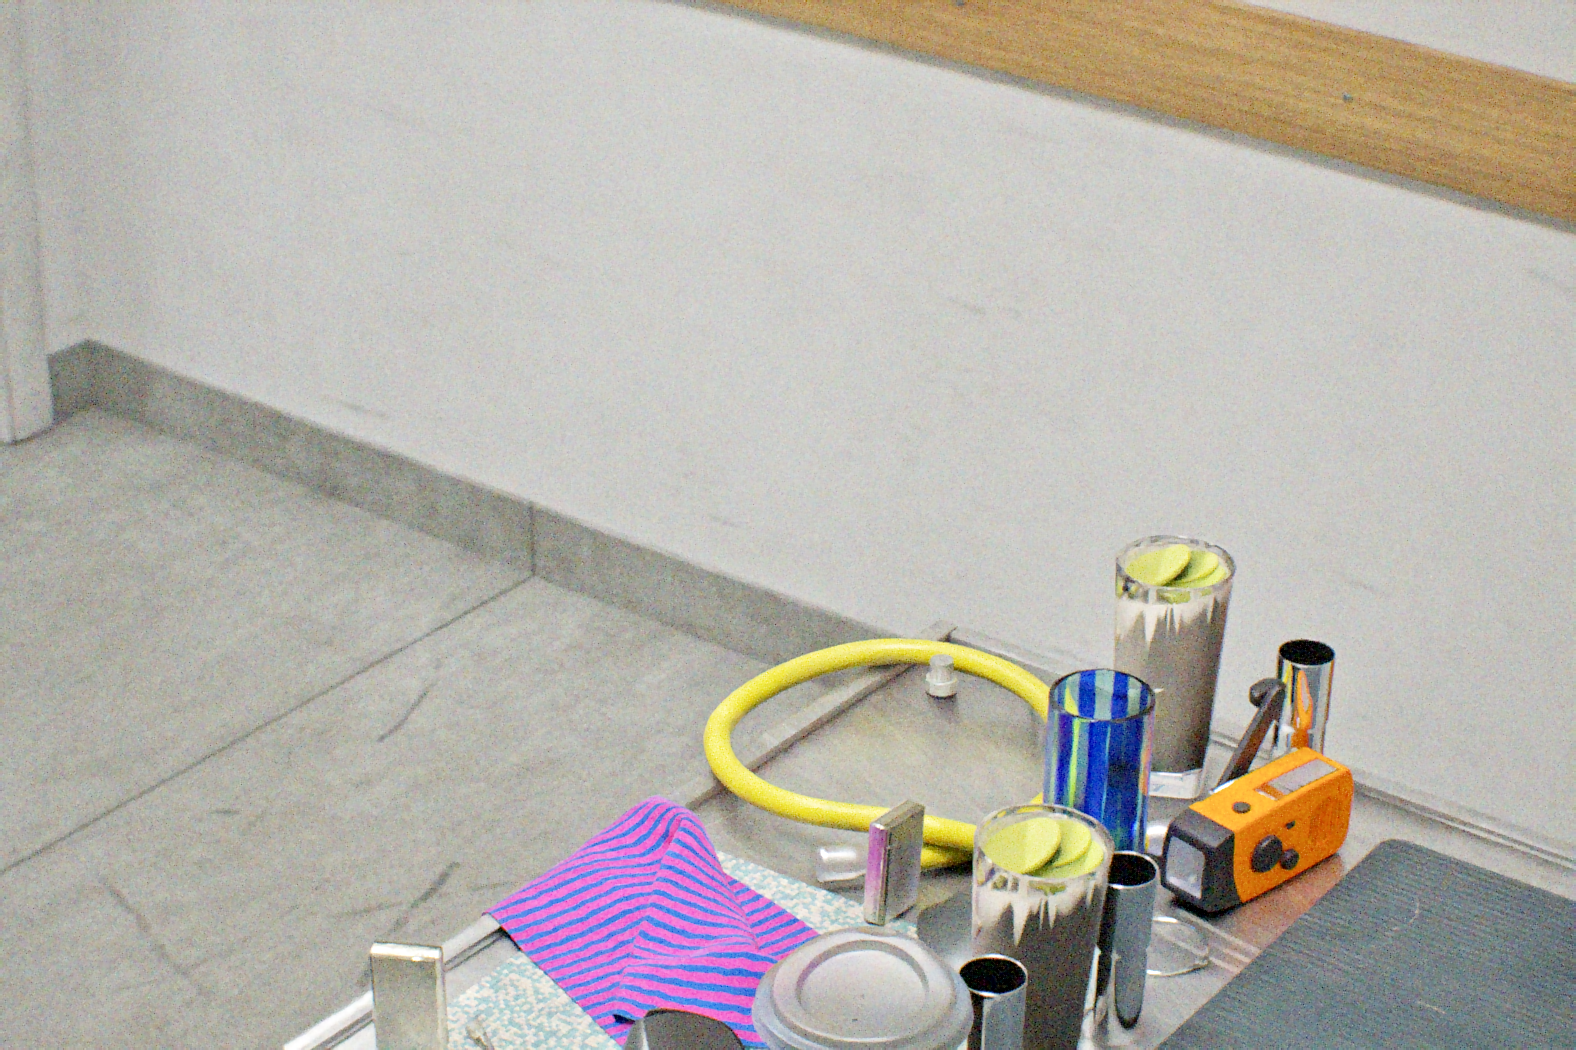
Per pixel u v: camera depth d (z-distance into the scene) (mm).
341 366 4089
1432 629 3223
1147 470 3371
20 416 4315
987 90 3314
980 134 3341
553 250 3782
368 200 3945
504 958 1787
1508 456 3093
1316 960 1777
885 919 1813
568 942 1795
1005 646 2088
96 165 4247
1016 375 3431
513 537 4000
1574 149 2902
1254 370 3241
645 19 3562
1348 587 3268
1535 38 2905
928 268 3450
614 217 3702
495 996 1751
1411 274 3085
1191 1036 1714
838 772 1964
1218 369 3268
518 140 3750
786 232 3553
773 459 3691
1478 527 3144
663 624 3893
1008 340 3420
